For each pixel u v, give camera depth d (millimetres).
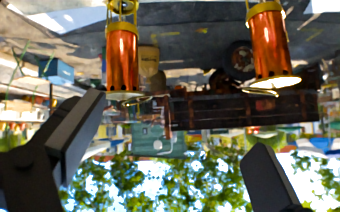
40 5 412
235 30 2050
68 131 53
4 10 1243
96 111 71
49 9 436
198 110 2089
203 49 2573
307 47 2572
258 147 93
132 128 8292
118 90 313
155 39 2185
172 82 4517
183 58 2890
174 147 8150
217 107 2084
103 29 1860
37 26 1628
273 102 2061
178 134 8200
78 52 2375
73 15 1542
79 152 63
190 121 2075
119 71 327
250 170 93
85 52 2399
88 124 65
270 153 87
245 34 2155
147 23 1818
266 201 76
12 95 4578
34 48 1956
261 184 82
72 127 55
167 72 3620
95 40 2087
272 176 78
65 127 54
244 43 2297
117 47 331
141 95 328
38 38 1862
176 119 2090
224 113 2074
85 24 1716
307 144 4785
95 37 2015
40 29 1691
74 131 54
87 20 1651
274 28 286
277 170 78
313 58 3074
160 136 8229
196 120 2080
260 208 77
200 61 3078
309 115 2030
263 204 77
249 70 2313
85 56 2536
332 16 1655
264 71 294
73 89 4098
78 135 56
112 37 335
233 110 2073
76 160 62
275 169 78
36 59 2284
